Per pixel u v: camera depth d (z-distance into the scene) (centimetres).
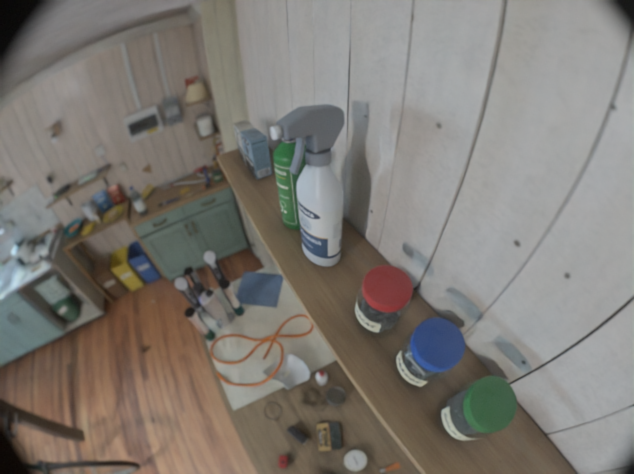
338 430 80.5
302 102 48.7
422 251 35.9
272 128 26.2
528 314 22.4
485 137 20.4
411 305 38.5
